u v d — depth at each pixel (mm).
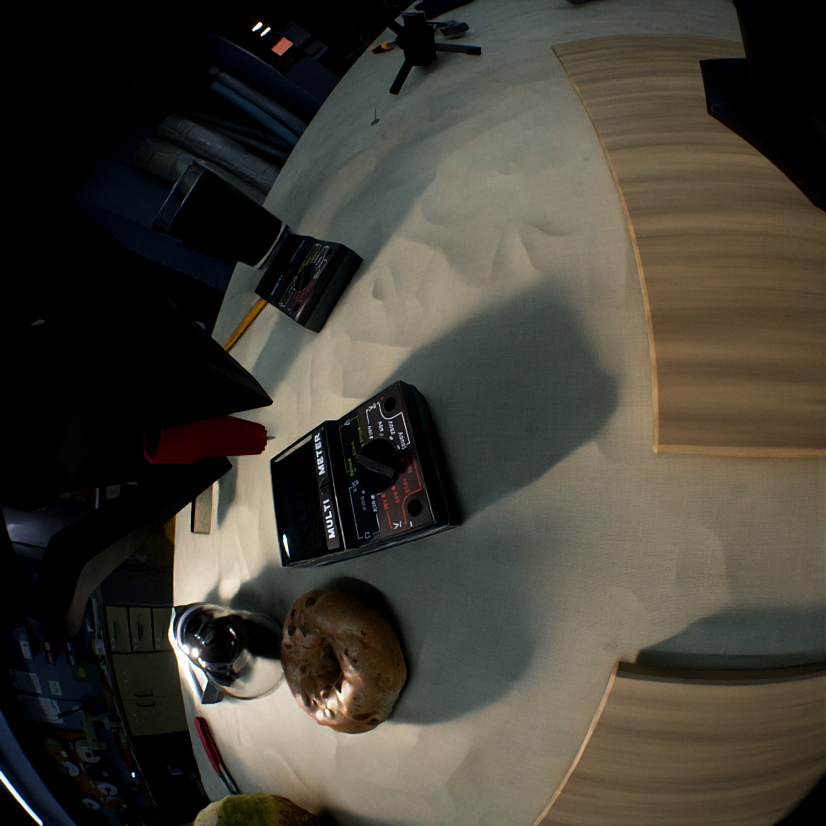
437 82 257
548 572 117
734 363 76
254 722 213
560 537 118
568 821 60
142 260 1871
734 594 70
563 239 139
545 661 107
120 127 1278
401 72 270
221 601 270
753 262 70
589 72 122
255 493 256
